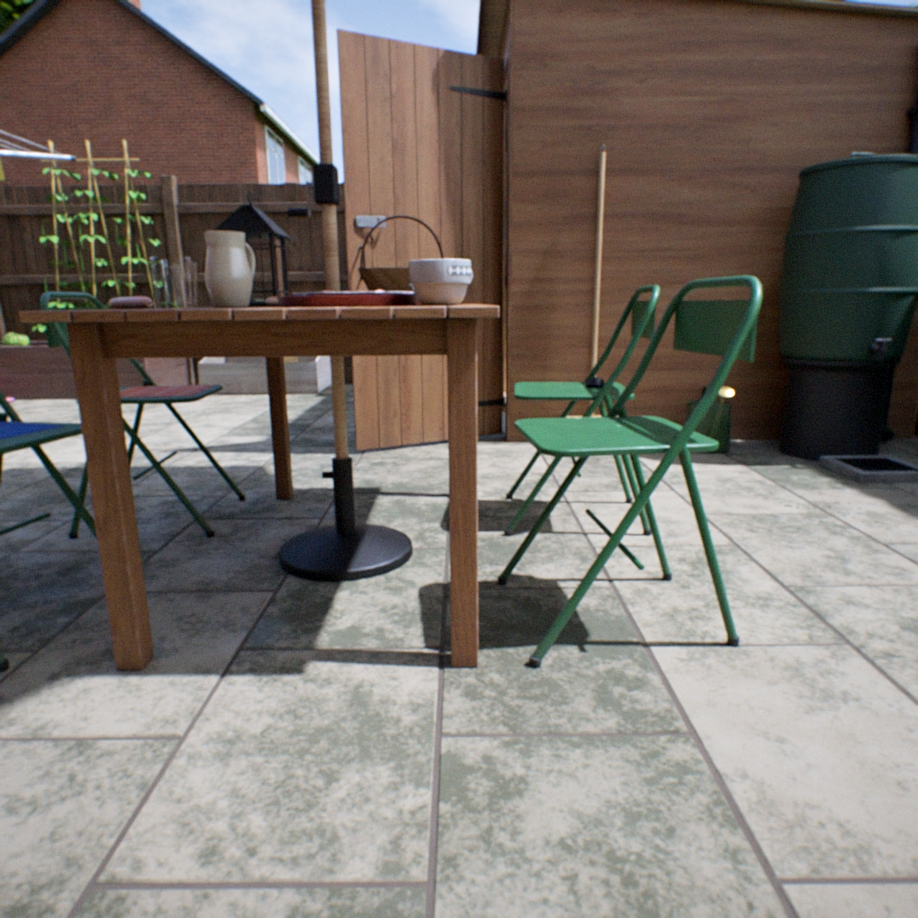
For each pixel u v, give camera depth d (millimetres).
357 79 2933
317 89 1670
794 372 3116
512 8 3057
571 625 1529
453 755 1094
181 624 1555
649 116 3162
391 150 3068
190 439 3704
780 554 1940
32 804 996
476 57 3172
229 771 1062
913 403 3480
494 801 992
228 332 1214
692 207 3257
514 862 884
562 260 3315
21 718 1206
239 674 1342
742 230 3281
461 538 1288
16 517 2362
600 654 1402
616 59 3106
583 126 3173
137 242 5903
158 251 5922
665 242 3295
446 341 1217
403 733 1152
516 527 2199
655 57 3103
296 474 2917
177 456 3289
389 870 874
